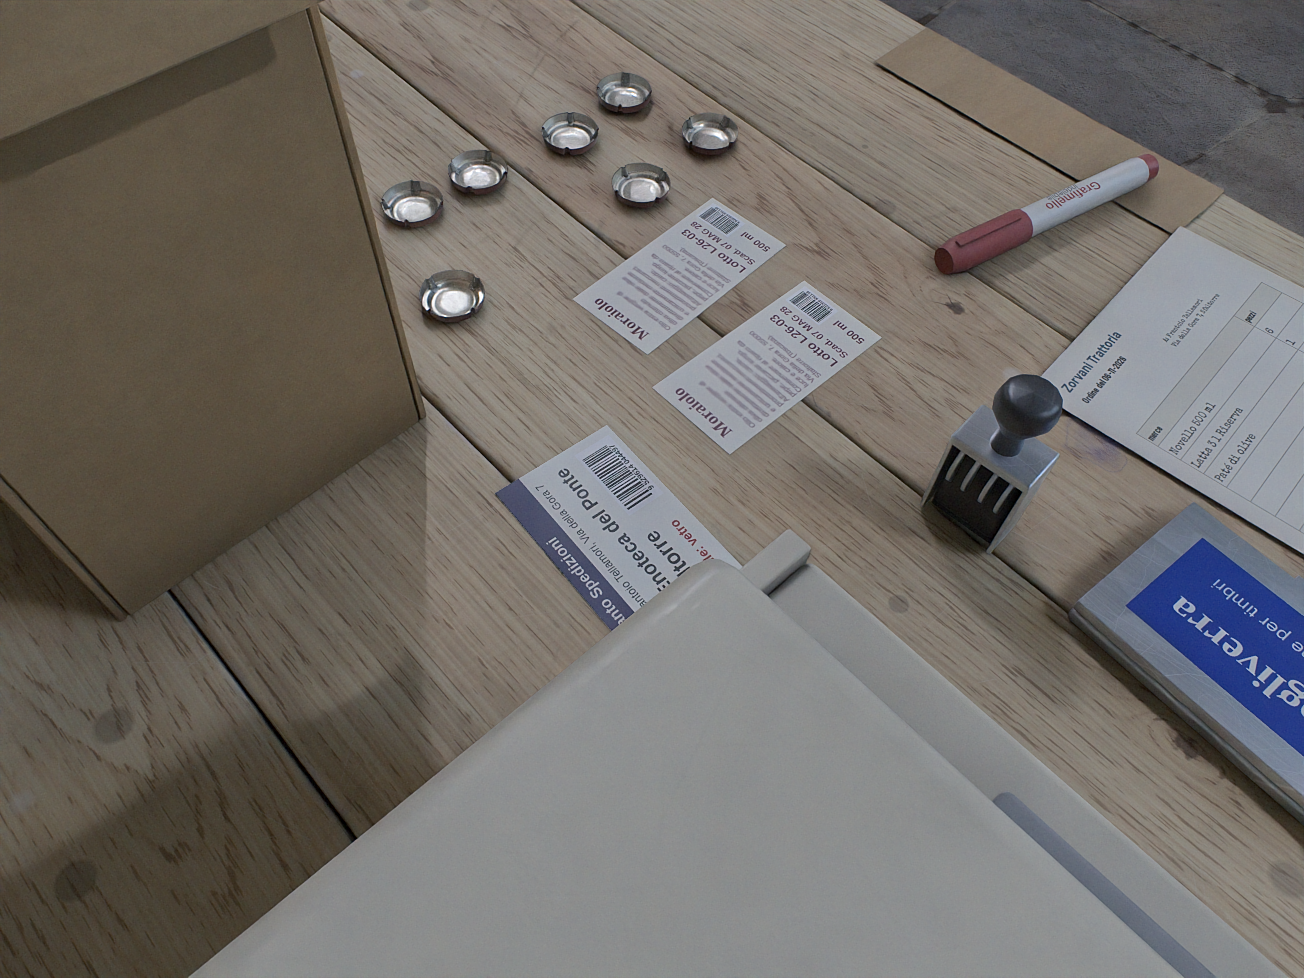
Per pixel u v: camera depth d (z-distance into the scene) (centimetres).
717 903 17.4
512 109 57.0
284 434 38.9
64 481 32.9
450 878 17.5
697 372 46.8
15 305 28.1
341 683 37.9
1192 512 41.6
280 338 35.7
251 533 41.2
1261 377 47.4
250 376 35.8
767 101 58.2
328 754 36.4
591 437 44.5
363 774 36.0
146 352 32.0
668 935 17.1
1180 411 46.1
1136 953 17.3
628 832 18.0
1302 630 38.7
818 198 53.7
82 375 30.9
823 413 45.9
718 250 51.3
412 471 43.3
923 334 48.5
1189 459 44.6
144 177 28.4
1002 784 22.2
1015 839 18.3
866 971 16.9
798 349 47.7
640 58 60.0
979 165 55.6
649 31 61.6
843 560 41.5
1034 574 41.4
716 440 44.6
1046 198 51.9
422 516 42.0
